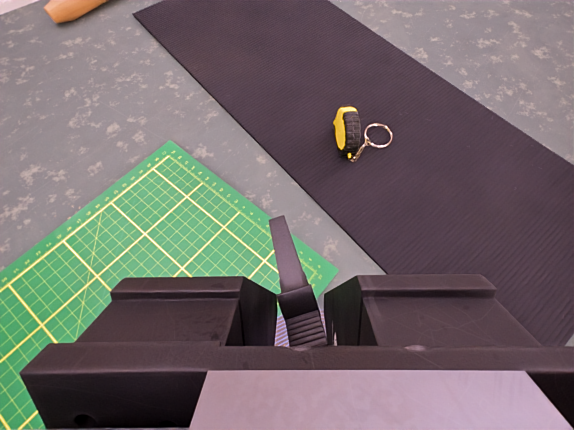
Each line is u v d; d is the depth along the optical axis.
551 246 0.264
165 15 0.402
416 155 0.306
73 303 0.242
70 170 0.301
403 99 0.339
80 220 0.274
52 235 0.267
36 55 0.373
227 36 0.384
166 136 0.320
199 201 0.283
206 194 0.286
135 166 0.304
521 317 0.239
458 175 0.296
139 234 0.268
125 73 0.361
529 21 0.406
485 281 0.058
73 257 0.259
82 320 0.237
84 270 0.254
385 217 0.276
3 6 0.403
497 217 0.276
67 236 0.267
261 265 0.256
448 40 0.389
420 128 0.321
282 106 0.334
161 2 0.414
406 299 0.056
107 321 0.052
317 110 0.331
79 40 0.385
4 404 0.213
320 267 0.256
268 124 0.322
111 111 0.335
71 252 0.261
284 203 0.286
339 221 0.274
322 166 0.300
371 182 0.292
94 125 0.326
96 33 0.392
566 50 0.381
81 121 0.329
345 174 0.296
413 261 0.258
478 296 0.056
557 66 0.368
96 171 0.301
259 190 0.292
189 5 0.411
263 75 0.354
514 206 0.281
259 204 0.286
